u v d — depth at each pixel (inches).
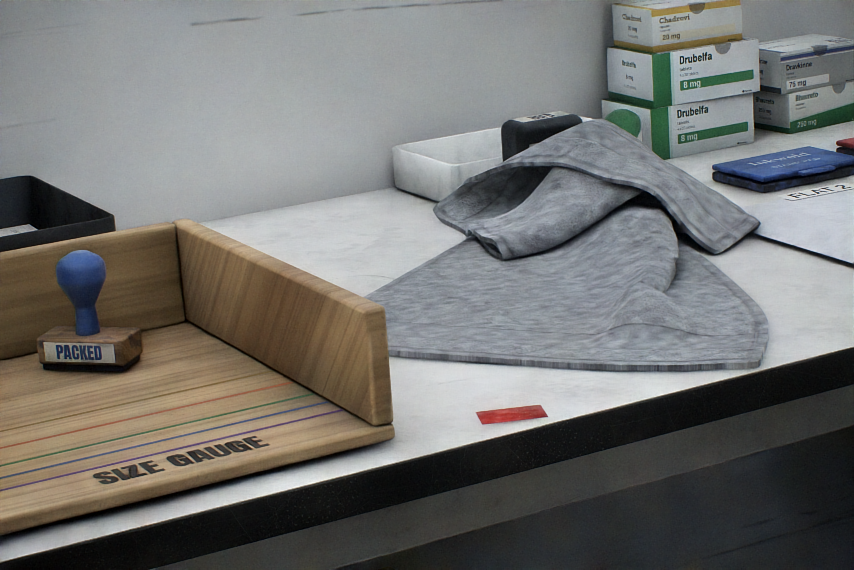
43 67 66.28
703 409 49.05
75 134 67.26
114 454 45.36
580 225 61.47
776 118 77.81
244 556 45.28
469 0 73.44
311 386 48.61
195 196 69.78
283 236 66.90
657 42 73.57
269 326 50.26
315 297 47.41
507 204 66.44
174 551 42.91
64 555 41.71
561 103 76.21
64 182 67.41
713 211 61.86
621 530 81.60
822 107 78.04
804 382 50.43
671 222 62.20
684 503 82.90
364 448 46.25
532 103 75.59
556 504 49.16
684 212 61.22
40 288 53.24
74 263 50.99
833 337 51.94
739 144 75.98
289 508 44.05
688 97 74.33
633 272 57.47
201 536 43.15
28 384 50.96
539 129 66.03
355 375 46.22
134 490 43.29
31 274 53.04
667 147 74.34
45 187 64.35
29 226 65.14
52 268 53.29
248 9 69.36
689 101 74.38
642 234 60.19
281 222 68.90
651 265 57.00
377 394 45.70
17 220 65.94
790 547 86.18
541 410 47.93
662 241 59.41
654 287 54.70
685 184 62.03
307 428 46.18
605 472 49.68
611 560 81.66
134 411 48.26
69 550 41.74
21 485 43.78
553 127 66.27
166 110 68.64
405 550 76.80
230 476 44.33
